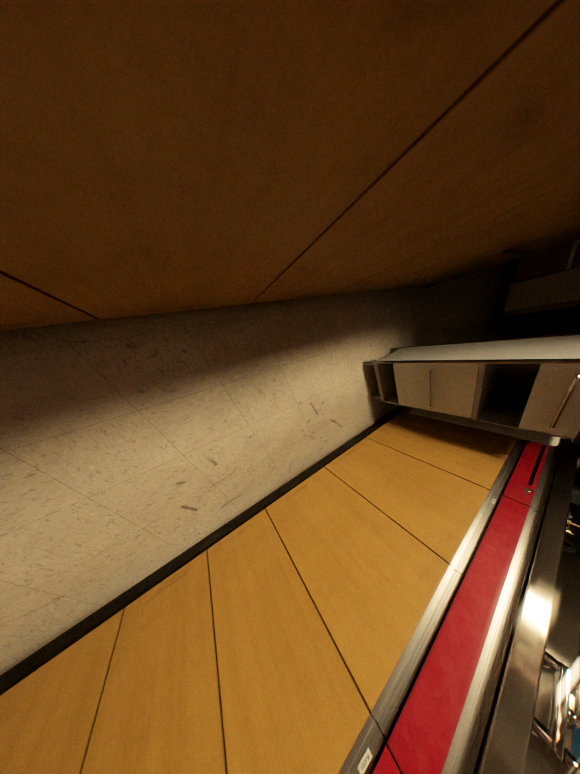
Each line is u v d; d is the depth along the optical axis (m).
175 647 0.514
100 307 0.363
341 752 0.340
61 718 0.444
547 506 0.639
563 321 3.344
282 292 0.569
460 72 0.123
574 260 1.947
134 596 0.690
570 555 0.822
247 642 0.493
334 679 0.412
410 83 0.122
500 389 0.991
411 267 0.637
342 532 0.704
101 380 0.531
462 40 0.108
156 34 0.083
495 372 0.827
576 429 0.614
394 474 0.907
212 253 0.267
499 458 0.860
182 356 0.627
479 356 0.749
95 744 0.402
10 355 0.434
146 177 0.142
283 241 0.280
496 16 0.102
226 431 0.784
